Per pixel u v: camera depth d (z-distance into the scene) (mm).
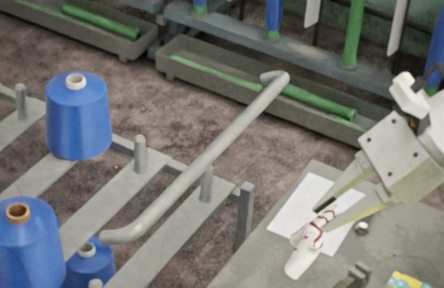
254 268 1435
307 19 2877
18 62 3291
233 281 1409
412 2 3366
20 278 1472
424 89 2827
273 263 1446
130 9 3647
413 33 3438
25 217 1459
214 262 2530
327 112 3084
